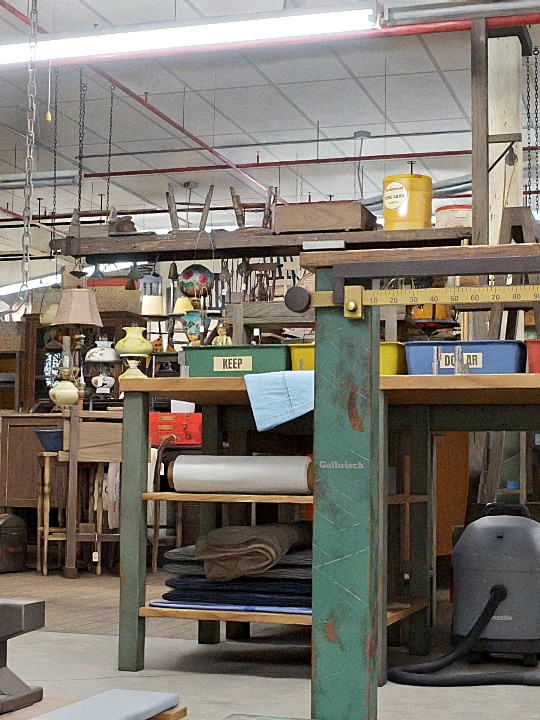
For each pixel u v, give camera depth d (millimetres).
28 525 8228
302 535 3932
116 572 7279
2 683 2419
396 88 9437
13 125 10571
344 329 2605
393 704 3283
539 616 3939
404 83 9314
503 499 6997
